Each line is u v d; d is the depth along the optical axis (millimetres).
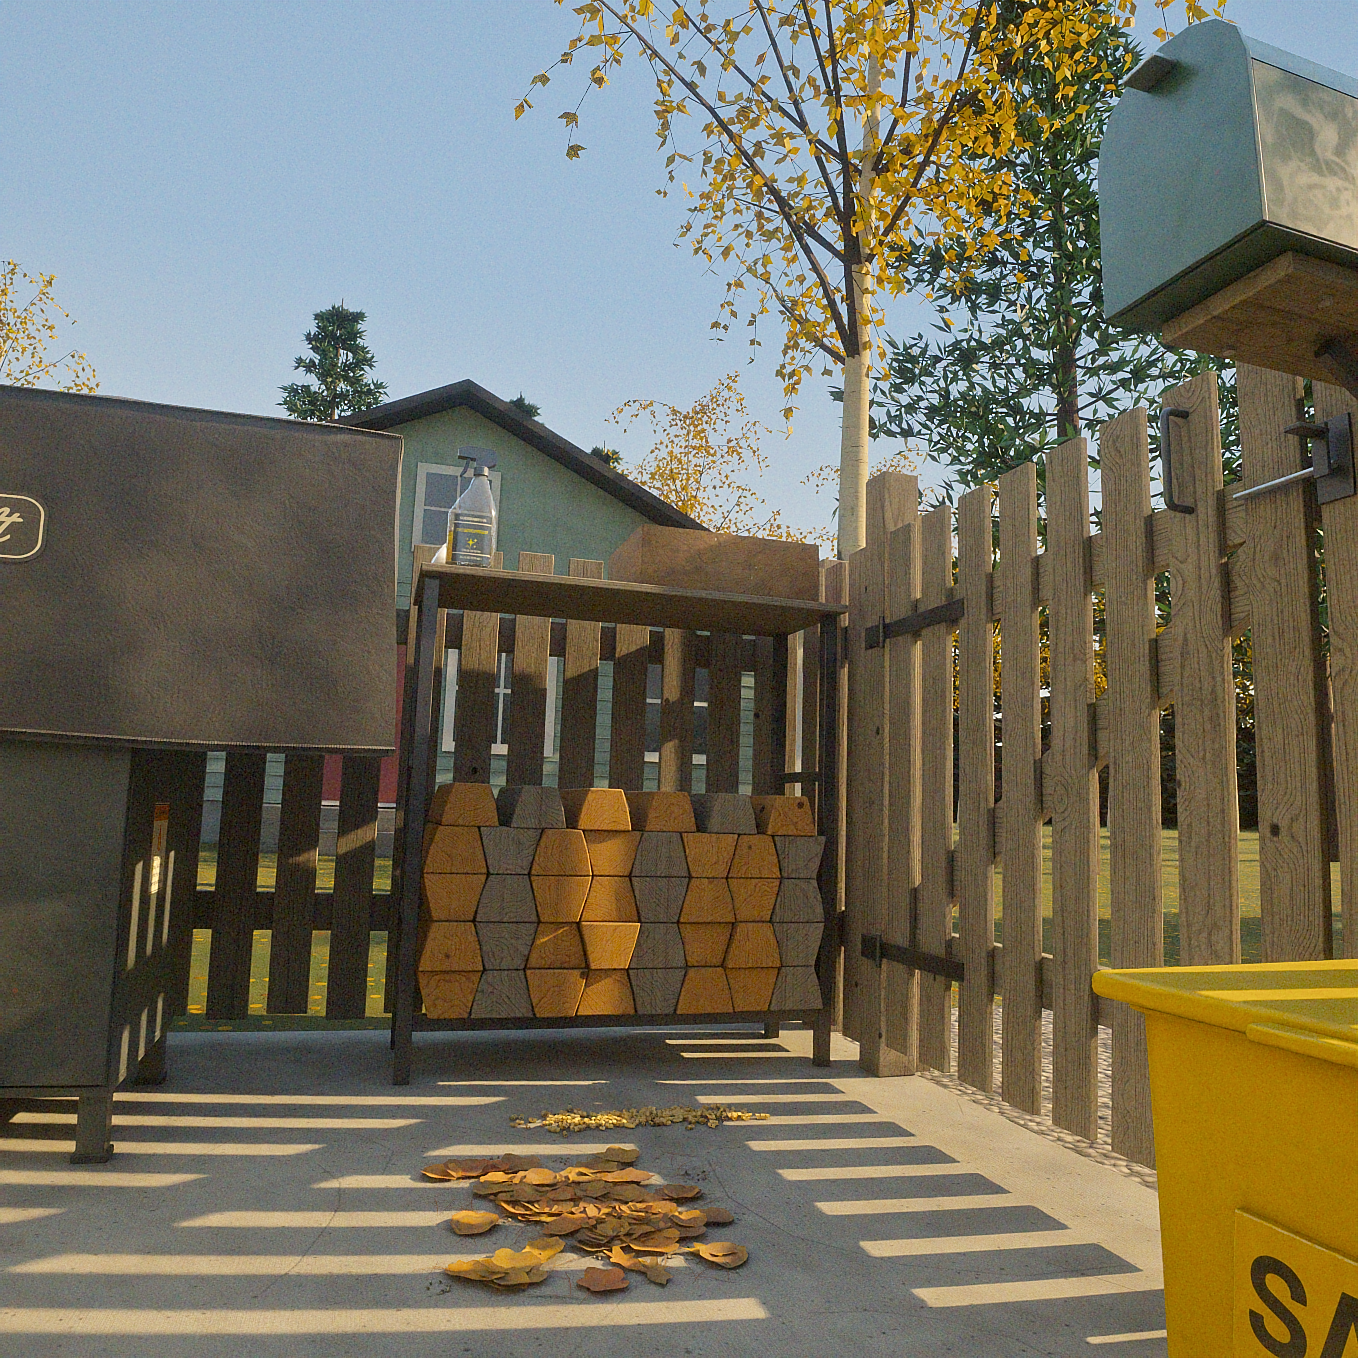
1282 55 761
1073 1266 1174
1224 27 759
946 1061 1825
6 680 1336
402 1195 1337
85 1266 1072
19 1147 1419
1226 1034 713
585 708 2462
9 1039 1341
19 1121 1531
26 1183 1290
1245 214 734
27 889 1371
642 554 2130
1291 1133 655
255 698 1431
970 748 1819
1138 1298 1091
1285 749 1174
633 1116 1714
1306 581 1161
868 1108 1825
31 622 1349
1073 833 1532
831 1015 2287
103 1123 1392
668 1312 1047
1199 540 1327
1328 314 807
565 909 1965
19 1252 1091
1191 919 1293
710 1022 2059
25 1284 1019
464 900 1918
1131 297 852
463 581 2044
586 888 1982
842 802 2342
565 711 2446
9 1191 1259
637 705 2502
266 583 1443
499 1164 1456
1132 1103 1364
